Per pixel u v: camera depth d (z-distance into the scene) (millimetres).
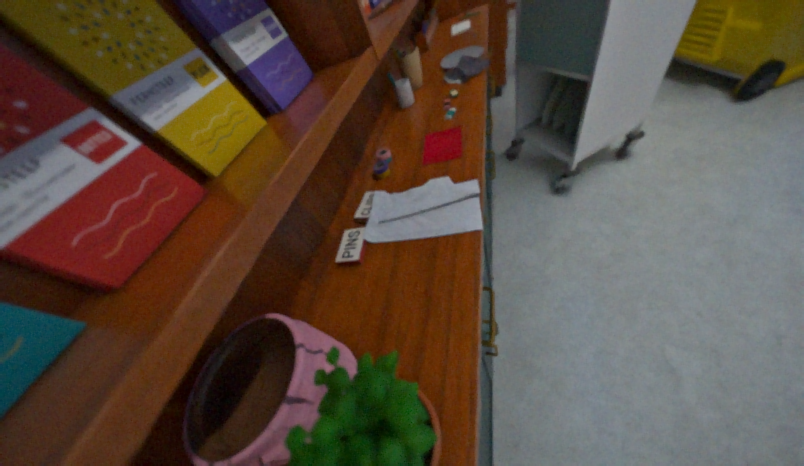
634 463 831
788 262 1007
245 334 375
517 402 1027
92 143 252
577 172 1447
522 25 1263
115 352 199
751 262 1047
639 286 1129
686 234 1193
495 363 1137
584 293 1187
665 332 1004
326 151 653
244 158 376
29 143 220
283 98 464
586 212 1436
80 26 263
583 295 1183
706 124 1520
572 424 935
